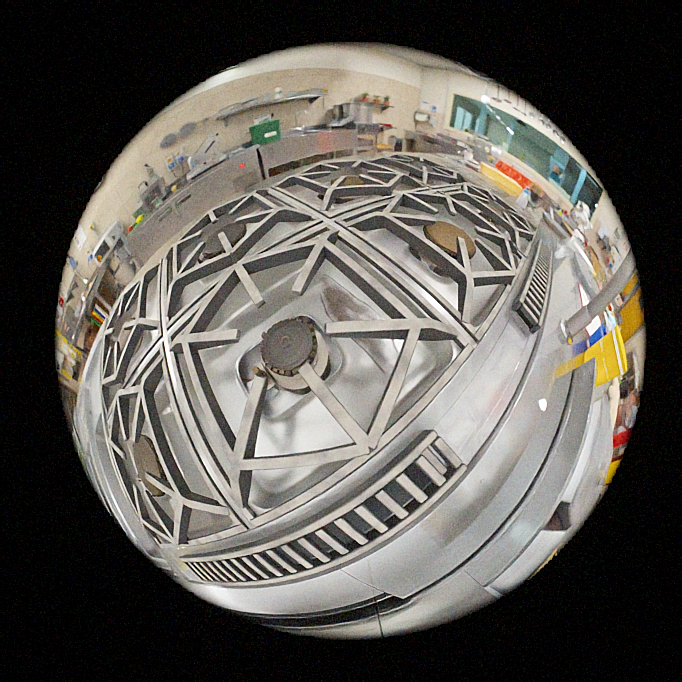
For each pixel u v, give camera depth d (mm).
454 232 361
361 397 283
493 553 78
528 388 207
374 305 346
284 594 74
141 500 90
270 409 311
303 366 205
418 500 151
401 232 317
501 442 180
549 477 115
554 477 104
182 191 867
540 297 265
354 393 286
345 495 174
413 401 233
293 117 1205
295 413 272
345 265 268
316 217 362
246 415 182
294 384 279
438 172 528
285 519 159
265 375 267
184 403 207
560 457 122
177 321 268
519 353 247
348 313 339
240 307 341
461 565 96
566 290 311
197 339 217
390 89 1064
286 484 226
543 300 266
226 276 260
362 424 267
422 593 71
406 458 171
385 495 155
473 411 215
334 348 358
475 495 154
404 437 206
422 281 290
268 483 225
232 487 152
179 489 130
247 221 344
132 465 164
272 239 429
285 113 1086
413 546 130
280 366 241
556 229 506
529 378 214
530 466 155
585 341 247
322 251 282
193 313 269
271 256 278
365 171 579
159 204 777
